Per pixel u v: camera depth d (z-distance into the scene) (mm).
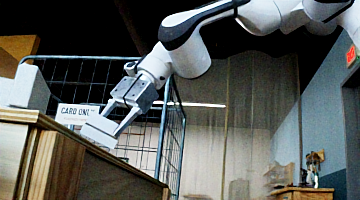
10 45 4984
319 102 4292
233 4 693
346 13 676
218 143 9179
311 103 4723
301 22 754
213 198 8592
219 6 692
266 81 8427
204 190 8710
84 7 5924
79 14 6112
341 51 3444
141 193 648
